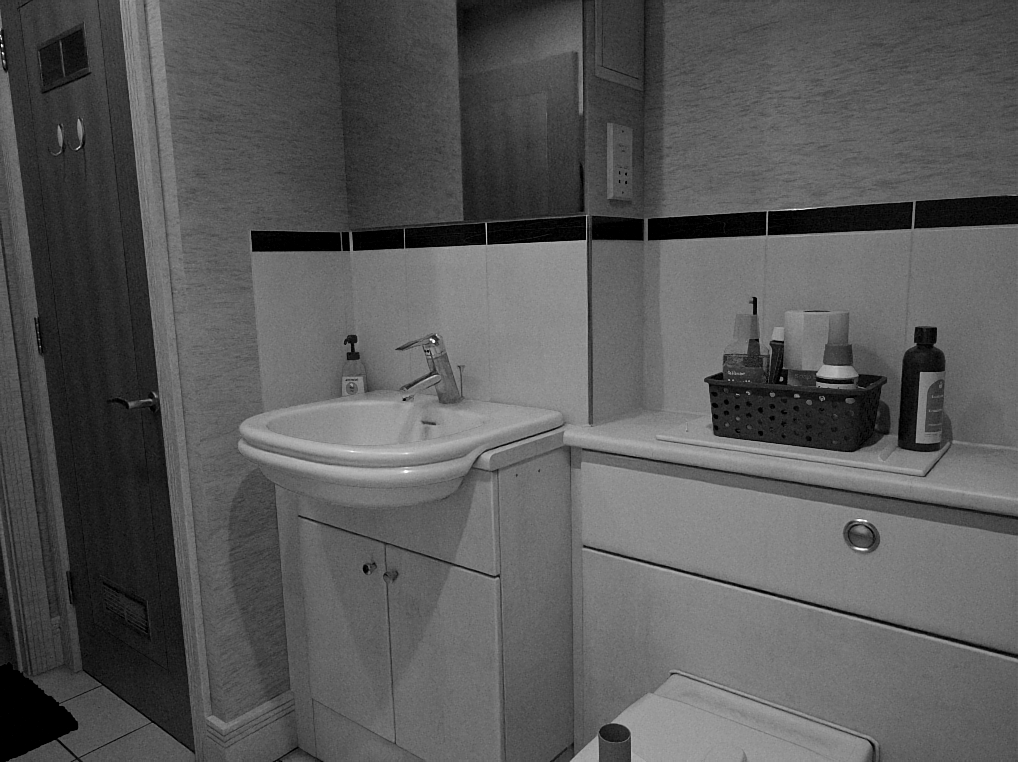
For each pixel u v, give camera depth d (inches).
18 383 84.96
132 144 64.35
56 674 88.98
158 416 68.36
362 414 67.20
